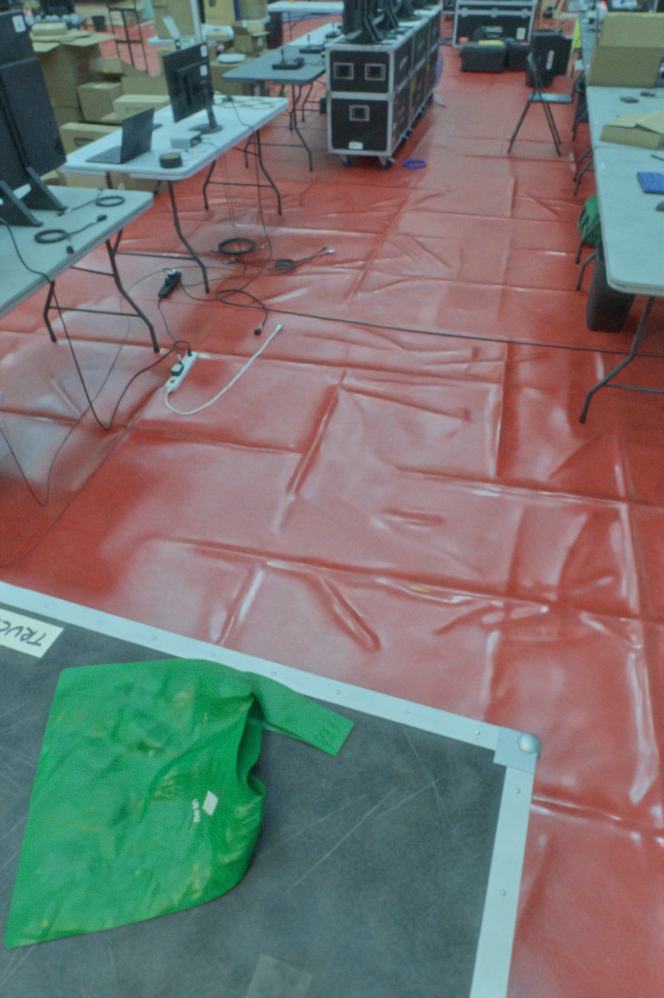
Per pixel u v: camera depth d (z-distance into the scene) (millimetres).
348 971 570
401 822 665
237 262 4131
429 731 741
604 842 1535
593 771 1665
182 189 5296
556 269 4047
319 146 6277
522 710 1798
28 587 2139
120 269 4085
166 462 2628
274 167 5749
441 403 2933
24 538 2309
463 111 7406
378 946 584
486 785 693
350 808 676
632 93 4528
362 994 557
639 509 2404
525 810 672
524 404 2925
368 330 3453
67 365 3206
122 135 3141
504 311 3614
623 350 3287
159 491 2495
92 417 2869
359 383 3062
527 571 2181
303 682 788
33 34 5354
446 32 12653
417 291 3811
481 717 1783
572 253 4241
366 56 5020
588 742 1725
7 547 2276
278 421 2836
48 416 2877
